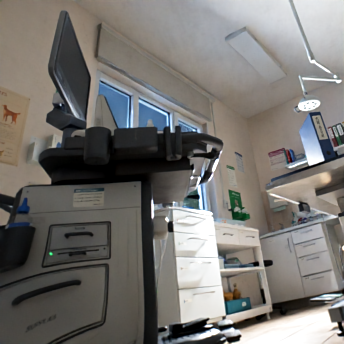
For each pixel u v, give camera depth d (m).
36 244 0.887
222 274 2.964
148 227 1.006
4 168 1.916
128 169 1.070
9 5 2.421
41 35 2.597
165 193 1.283
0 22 2.295
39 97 2.352
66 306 0.817
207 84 4.664
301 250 3.778
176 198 1.361
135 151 1.021
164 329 0.943
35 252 0.876
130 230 0.971
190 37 3.816
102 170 1.071
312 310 2.920
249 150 5.275
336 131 4.564
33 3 2.644
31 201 0.954
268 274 3.840
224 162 4.395
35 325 0.797
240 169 4.717
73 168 1.051
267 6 3.621
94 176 1.052
